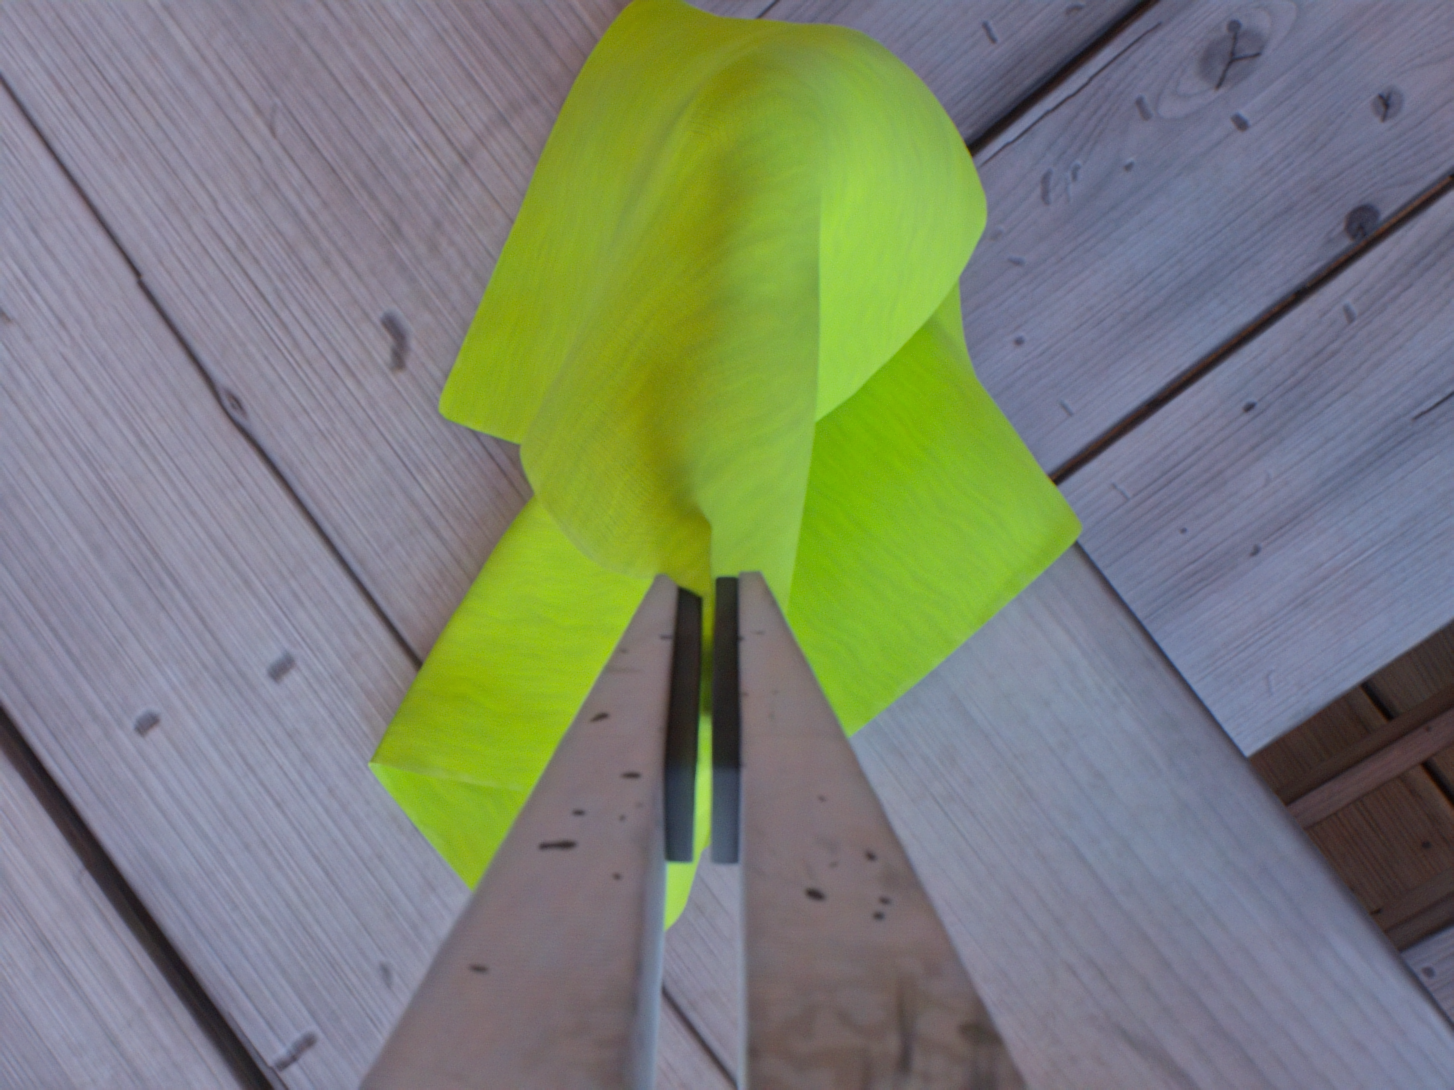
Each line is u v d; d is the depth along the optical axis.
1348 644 0.472
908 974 0.054
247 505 0.249
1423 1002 0.213
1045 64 0.477
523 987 0.056
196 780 0.257
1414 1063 0.214
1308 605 0.474
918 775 0.227
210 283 0.247
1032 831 0.224
